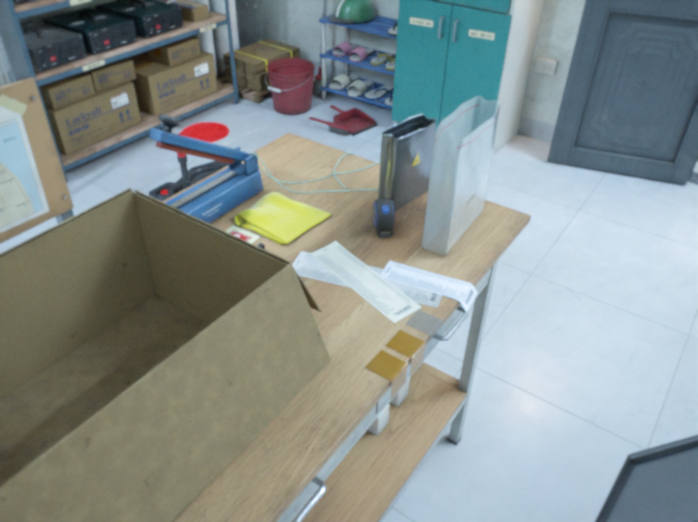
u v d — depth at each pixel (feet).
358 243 4.084
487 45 9.500
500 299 7.652
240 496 2.596
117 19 9.889
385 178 4.282
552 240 8.699
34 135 3.341
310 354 2.771
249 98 12.479
